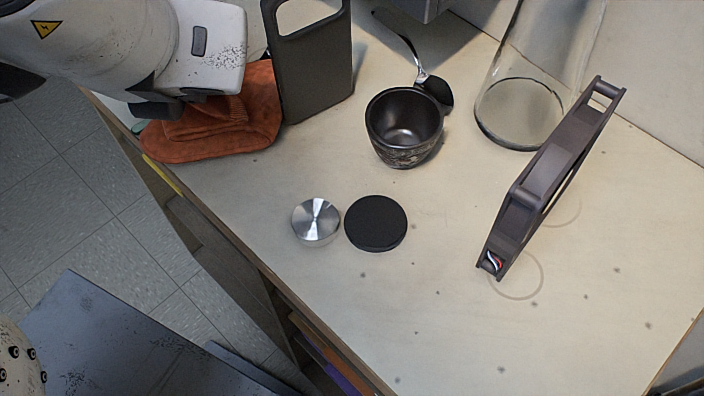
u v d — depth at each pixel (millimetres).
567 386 452
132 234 1541
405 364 463
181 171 565
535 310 484
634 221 526
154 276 1476
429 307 487
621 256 508
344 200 544
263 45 652
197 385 573
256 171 563
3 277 1483
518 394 449
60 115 1760
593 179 550
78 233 1546
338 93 589
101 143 1701
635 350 465
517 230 416
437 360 464
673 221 525
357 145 577
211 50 398
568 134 405
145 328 604
